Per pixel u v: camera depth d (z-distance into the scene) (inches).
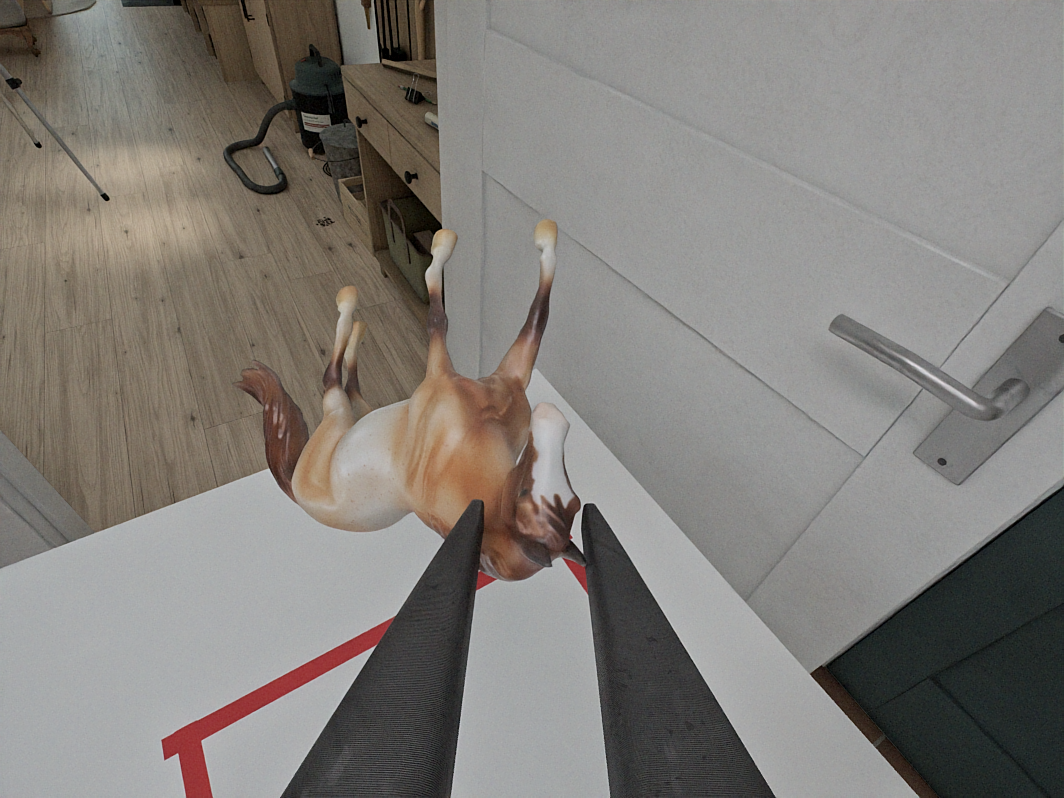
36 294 77.48
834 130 17.97
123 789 17.17
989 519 18.18
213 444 62.16
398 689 4.40
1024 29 13.59
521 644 21.26
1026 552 32.86
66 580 21.49
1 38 149.88
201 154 111.82
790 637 28.18
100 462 59.26
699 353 26.52
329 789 3.68
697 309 25.18
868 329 16.98
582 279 31.92
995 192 15.20
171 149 112.24
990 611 35.80
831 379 20.99
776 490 25.72
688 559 24.42
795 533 25.74
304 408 67.01
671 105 22.69
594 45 24.84
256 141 113.56
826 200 18.69
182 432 62.95
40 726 18.12
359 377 71.48
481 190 36.91
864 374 19.85
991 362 16.49
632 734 4.16
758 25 18.71
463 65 33.24
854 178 18.01
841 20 16.68
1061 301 14.66
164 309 77.56
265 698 19.23
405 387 70.93
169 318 76.33
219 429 63.70
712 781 3.83
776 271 21.21
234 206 98.71
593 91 25.48
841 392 20.85
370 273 87.87
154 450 60.92
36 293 77.63
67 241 86.95
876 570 22.48
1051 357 15.09
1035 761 36.63
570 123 27.51
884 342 16.51
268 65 121.95
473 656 20.80
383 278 87.22
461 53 32.95
